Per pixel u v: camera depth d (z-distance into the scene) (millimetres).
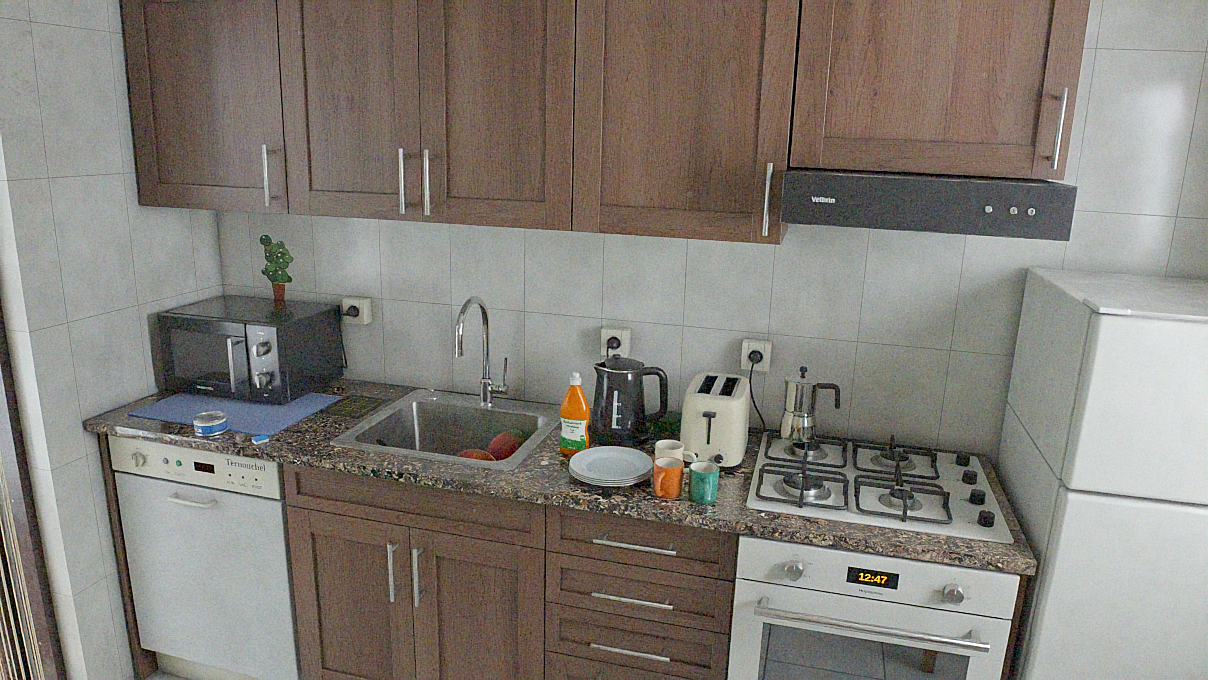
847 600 1778
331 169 2196
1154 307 1585
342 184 2198
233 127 2246
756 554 1809
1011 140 1745
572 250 2411
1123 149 1970
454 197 2120
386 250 2574
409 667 2207
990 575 1681
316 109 2165
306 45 2129
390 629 2202
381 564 2156
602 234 2375
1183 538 1555
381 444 2293
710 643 1942
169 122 2298
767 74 1839
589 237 2388
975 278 2134
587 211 2027
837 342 2270
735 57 1856
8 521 2026
